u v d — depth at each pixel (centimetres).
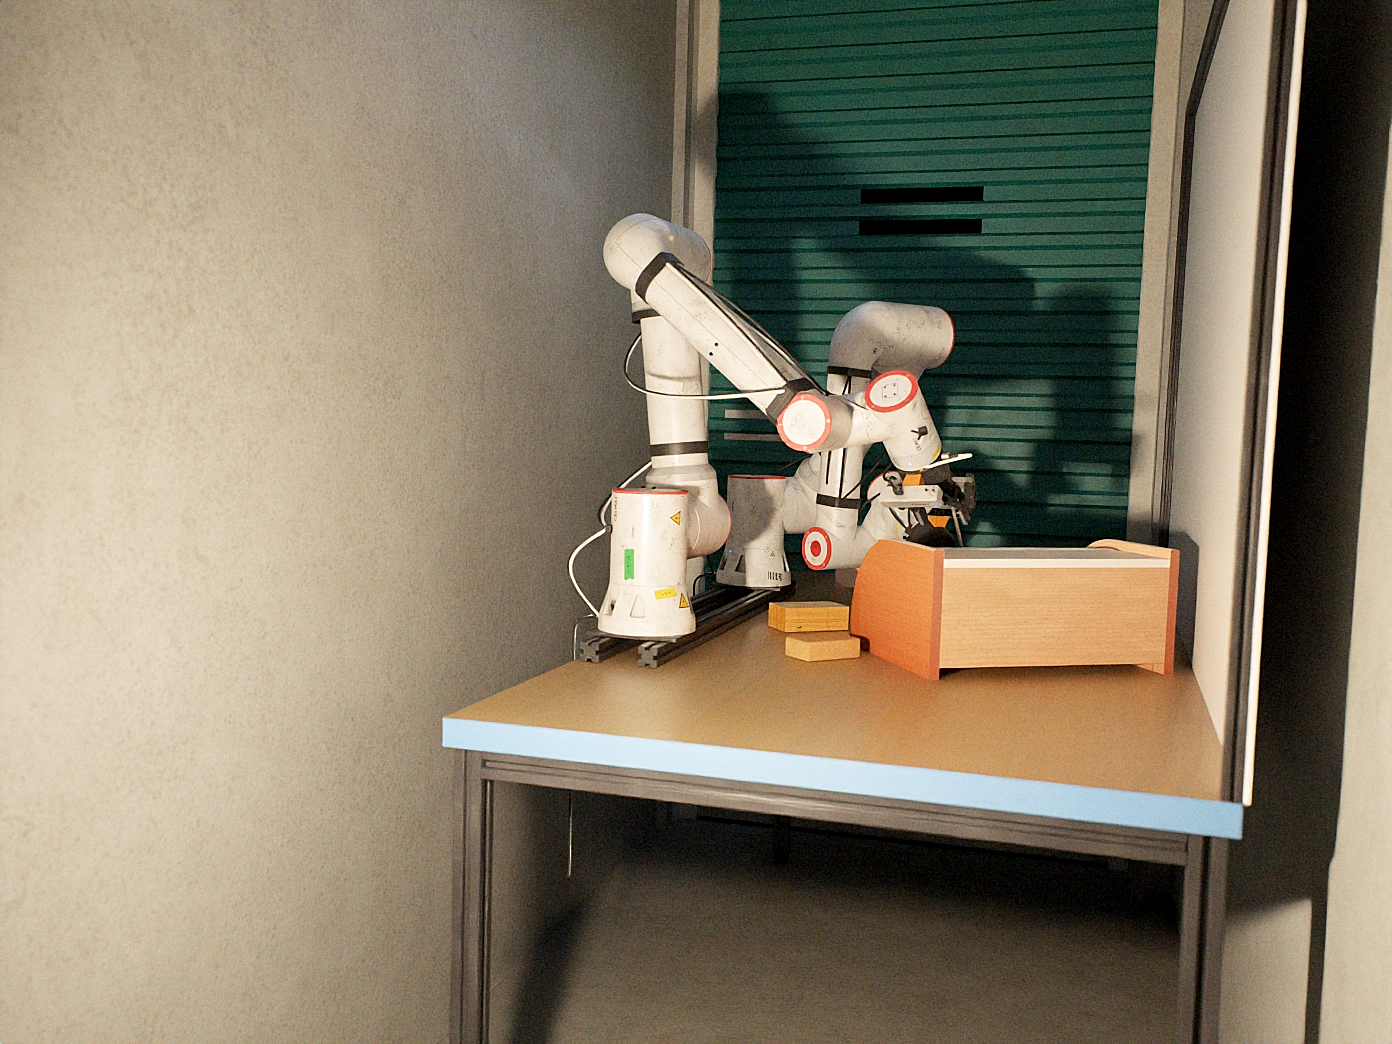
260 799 166.9
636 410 304.7
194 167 148.5
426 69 199.4
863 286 324.2
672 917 277.4
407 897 206.8
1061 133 308.5
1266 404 123.0
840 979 249.2
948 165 316.5
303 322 170.7
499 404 230.8
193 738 153.3
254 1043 168.7
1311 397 158.3
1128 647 190.2
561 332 257.3
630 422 300.9
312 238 171.8
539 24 239.8
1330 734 138.0
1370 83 136.4
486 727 150.4
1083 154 307.8
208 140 150.6
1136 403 306.1
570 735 147.3
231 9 153.7
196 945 156.0
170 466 146.9
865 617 204.9
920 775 135.4
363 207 183.7
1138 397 305.9
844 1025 230.4
